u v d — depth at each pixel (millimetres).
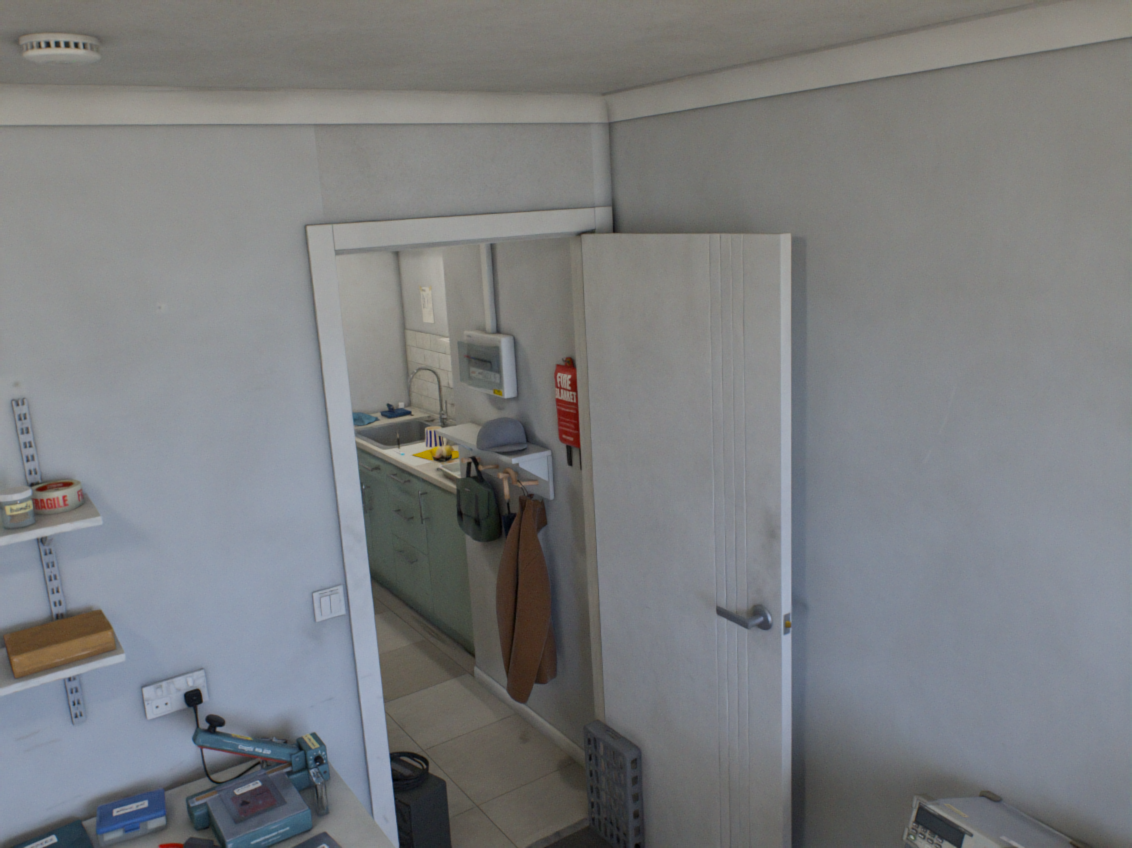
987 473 1990
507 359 3542
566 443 3309
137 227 2175
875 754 2388
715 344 2437
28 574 2161
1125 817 1865
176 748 2415
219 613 2423
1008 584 1993
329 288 2432
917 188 2014
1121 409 1738
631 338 2731
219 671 2446
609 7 1496
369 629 2650
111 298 2167
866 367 2206
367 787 2747
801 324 2350
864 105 2089
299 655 2564
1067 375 1812
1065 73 1720
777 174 2333
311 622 2568
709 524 2580
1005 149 1838
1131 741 1829
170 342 2254
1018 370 1893
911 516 2171
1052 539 1894
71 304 2124
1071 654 1902
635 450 2807
